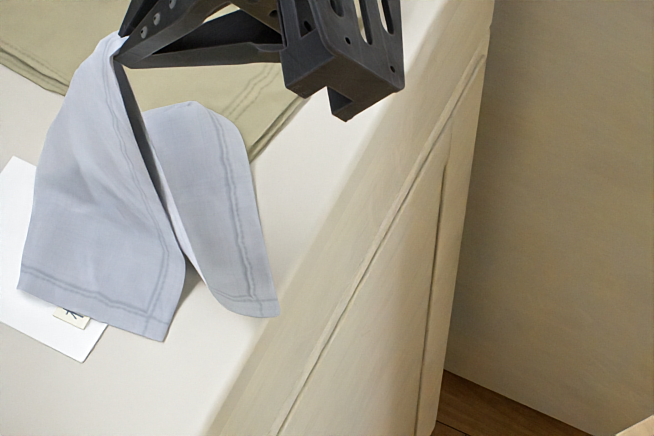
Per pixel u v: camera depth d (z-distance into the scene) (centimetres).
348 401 112.4
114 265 78.4
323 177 81.2
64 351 76.8
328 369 99.8
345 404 111.8
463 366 162.4
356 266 96.8
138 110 69.5
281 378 90.4
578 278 138.5
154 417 75.6
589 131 120.4
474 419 168.5
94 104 70.8
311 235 79.8
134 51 65.6
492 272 144.3
